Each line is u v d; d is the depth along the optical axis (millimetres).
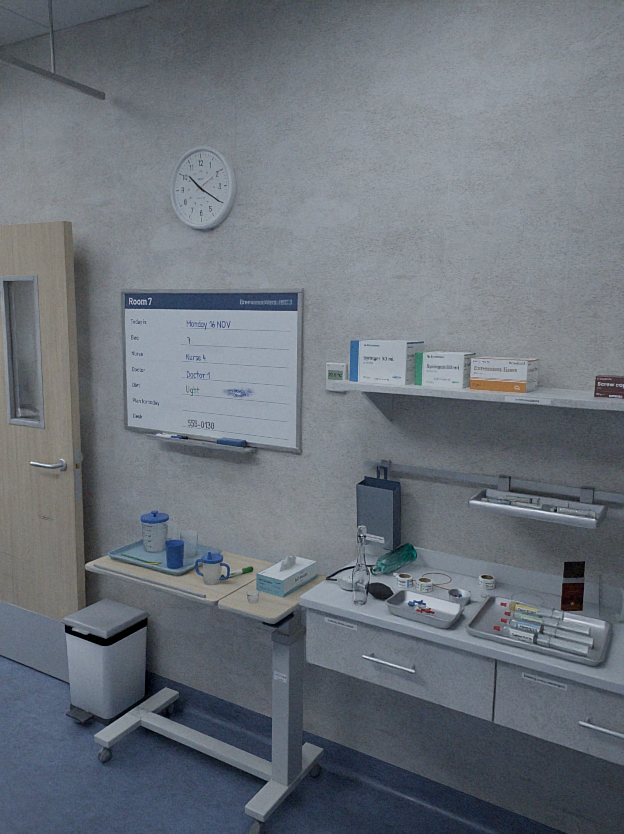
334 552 2506
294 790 2490
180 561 2504
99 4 2645
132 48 2707
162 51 2633
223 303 2615
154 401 2864
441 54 2088
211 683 2907
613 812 2101
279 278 2484
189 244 2681
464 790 2351
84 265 2996
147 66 2679
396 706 2449
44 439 3048
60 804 2411
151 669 3089
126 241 2851
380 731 2497
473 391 1905
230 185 2507
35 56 2989
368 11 2191
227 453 2711
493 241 2073
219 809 2392
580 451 2017
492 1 1996
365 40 2207
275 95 2401
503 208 2047
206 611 2872
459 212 2116
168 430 2843
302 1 2305
